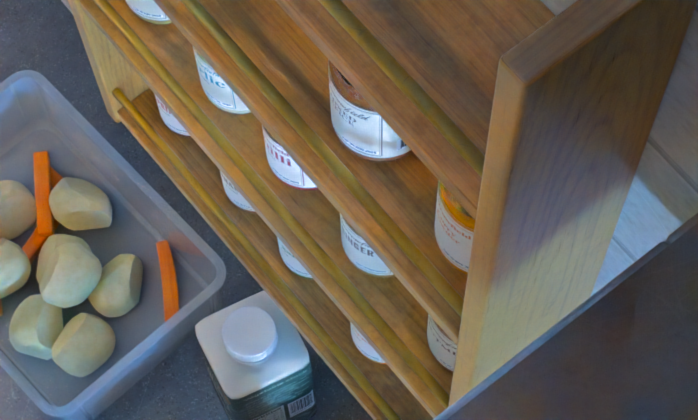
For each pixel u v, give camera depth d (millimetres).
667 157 608
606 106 536
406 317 882
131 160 1364
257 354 1130
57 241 1301
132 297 1299
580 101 512
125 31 915
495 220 565
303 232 871
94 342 1273
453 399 795
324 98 764
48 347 1282
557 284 702
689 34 534
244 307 1142
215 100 914
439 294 729
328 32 608
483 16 609
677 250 565
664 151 606
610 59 499
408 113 595
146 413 1288
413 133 593
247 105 771
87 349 1271
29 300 1286
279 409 1218
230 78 768
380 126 710
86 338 1271
